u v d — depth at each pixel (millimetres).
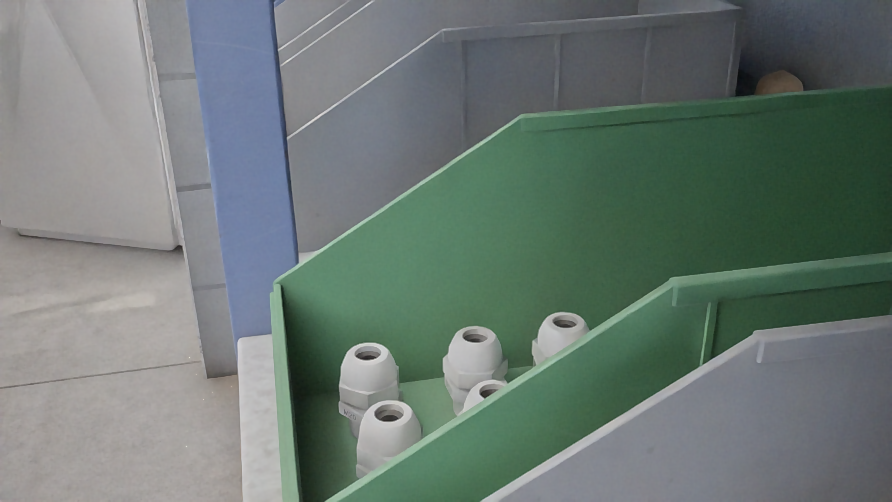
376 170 538
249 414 404
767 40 754
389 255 384
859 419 232
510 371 421
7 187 2538
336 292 386
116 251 2539
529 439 252
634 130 381
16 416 1855
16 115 2420
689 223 408
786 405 225
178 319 2196
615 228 401
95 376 1981
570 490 225
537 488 222
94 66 2292
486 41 519
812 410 228
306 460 366
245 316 461
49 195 2513
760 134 395
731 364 216
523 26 519
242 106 413
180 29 1636
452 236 386
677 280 240
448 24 659
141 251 2536
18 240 2614
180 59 1659
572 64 537
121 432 1802
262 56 405
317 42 642
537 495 223
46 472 1697
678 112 381
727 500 236
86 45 2271
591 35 532
